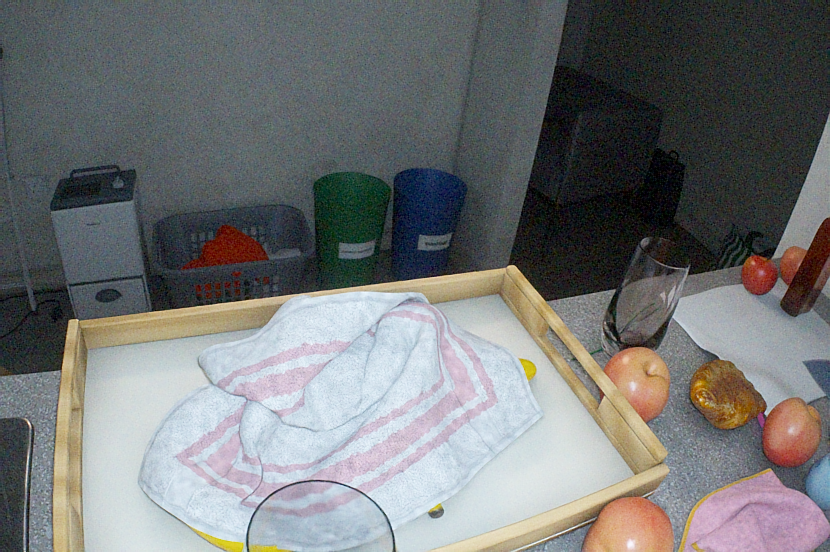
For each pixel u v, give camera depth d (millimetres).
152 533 360
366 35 1882
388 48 1942
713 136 2790
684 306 765
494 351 518
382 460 414
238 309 548
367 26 1862
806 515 433
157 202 1934
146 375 492
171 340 537
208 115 1830
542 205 3035
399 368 457
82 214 1565
